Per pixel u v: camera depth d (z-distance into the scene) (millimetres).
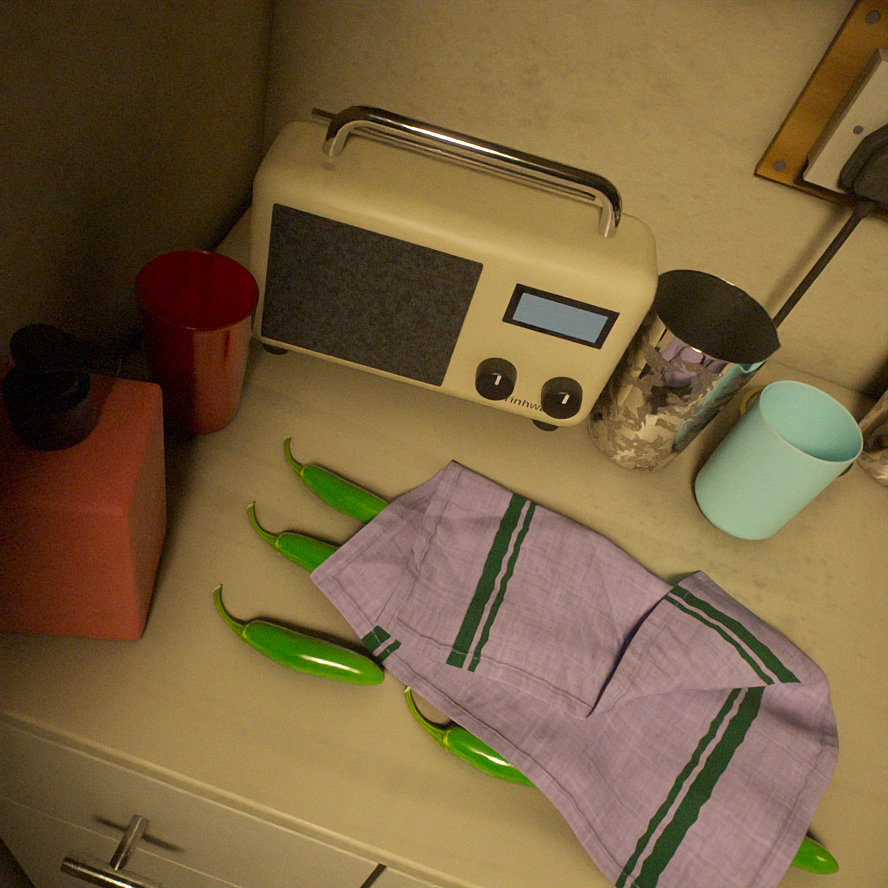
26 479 332
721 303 558
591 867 407
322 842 406
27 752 434
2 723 409
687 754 446
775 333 524
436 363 545
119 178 477
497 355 533
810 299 667
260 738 412
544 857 405
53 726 394
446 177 500
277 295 524
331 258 495
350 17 606
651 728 457
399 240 478
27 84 364
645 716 461
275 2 613
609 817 417
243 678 430
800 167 582
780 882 423
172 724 407
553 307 495
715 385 508
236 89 601
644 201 645
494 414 597
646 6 547
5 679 403
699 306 566
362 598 459
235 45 571
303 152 483
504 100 618
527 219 489
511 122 629
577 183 472
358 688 440
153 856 536
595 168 637
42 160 396
